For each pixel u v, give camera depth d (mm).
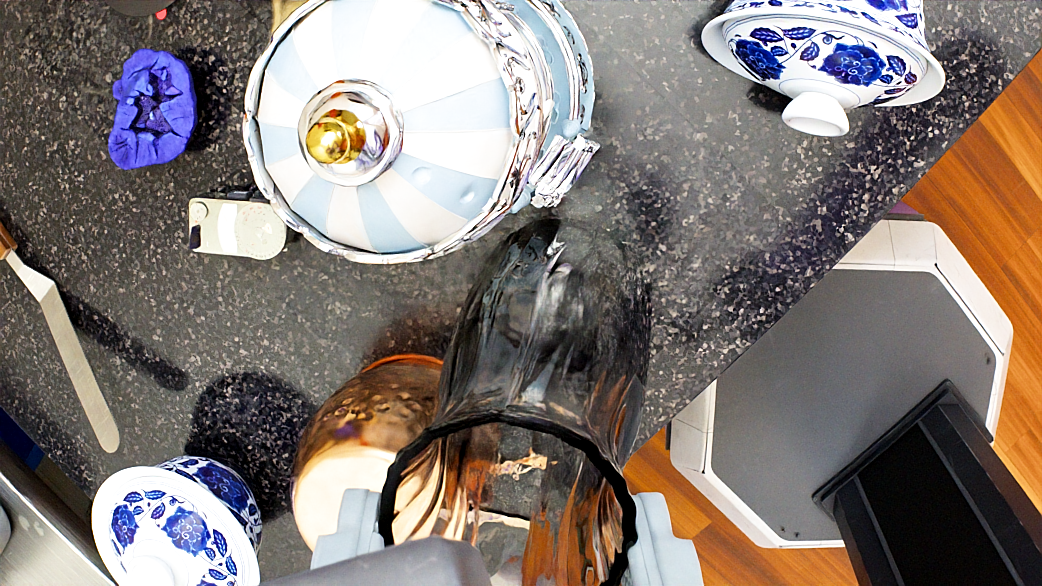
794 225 391
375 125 225
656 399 424
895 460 1050
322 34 240
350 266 421
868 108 371
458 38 242
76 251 437
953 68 360
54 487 960
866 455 1104
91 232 432
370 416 357
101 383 460
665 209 396
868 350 1069
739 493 1148
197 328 441
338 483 351
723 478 1144
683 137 385
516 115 248
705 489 1198
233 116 405
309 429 370
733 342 411
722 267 401
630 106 384
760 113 378
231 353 443
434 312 423
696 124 383
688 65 376
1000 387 1085
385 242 264
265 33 391
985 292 1081
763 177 386
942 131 369
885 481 1034
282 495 466
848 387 1087
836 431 1107
